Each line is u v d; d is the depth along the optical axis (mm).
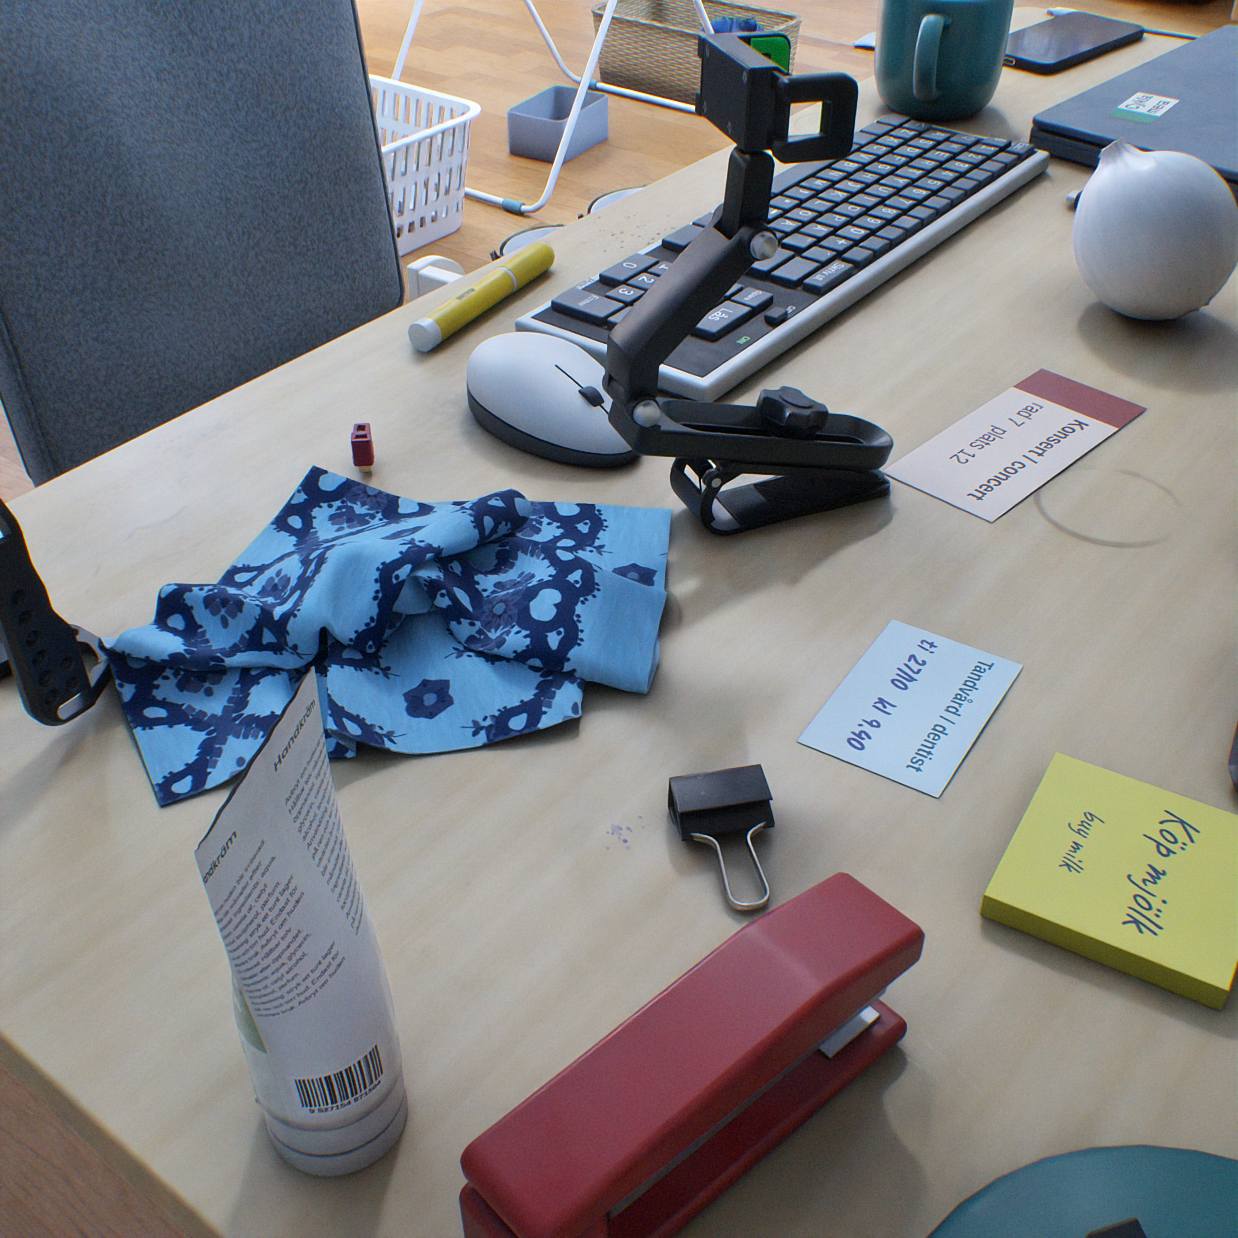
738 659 566
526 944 455
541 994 440
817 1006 370
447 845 489
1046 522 639
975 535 631
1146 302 762
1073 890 458
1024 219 905
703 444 595
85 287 1062
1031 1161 394
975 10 984
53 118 1002
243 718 530
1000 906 456
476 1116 407
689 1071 356
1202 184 739
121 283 1086
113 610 593
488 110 3248
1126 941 441
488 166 2975
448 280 1763
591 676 545
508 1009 436
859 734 530
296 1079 363
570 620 555
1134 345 771
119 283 1085
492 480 669
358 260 1301
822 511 646
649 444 583
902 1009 435
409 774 516
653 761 521
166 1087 415
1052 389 732
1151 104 1005
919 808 501
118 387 1109
